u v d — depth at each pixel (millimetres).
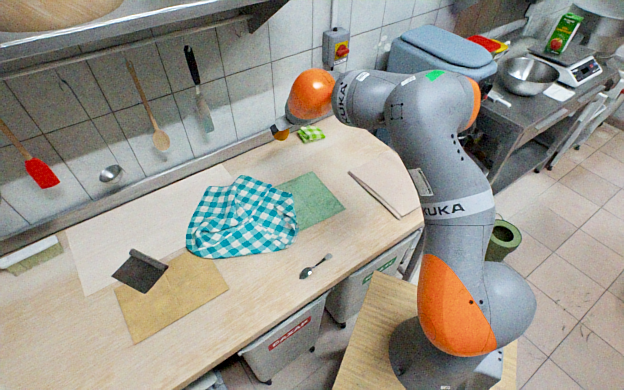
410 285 1116
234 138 1437
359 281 1392
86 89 991
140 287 1048
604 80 1967
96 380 881
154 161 1277
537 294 1972
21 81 890
